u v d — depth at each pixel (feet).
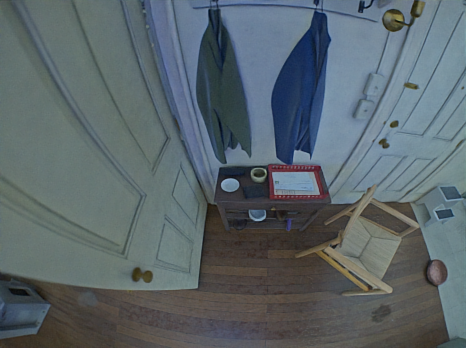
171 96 2.649
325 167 3.969
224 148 3.145
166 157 2.761
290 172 3.853
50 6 0.469
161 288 2.155
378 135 3.009
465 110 2.011
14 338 1.788
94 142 1.288
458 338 1.639
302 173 3.820
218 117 2.716
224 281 4.103
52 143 0.845
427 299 2.806
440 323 2.158
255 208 3.685
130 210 1.786
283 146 3.024
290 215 4.186
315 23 1.406
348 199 5.263
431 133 2.701
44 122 0.758
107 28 1.061
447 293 2.699
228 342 2.915
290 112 2.499
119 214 1.586
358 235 3.451
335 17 1.457
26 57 0.499
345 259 2.598
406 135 2.889
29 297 2.542
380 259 2.957
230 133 2.863
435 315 2.378
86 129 1.165
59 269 0.755
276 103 2.594
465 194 4.712
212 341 2.930
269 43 1.896
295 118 2.373
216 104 2.237
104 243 1.326
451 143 2.791
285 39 1.826
